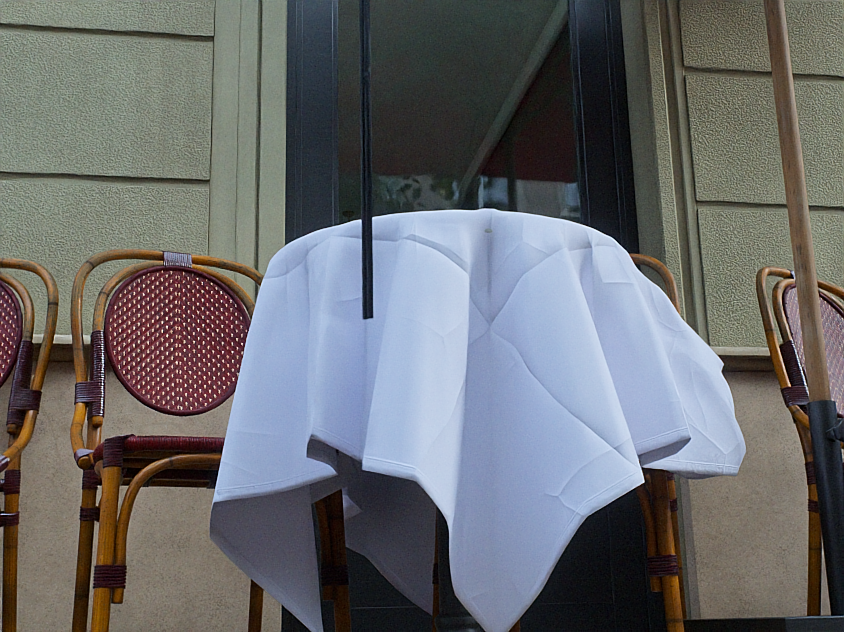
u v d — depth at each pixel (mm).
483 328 1669
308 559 1777
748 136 3017
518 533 1610
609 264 1755
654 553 1836
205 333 2348
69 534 2429
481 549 1615
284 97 2817
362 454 1650
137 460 2002
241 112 2789
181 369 2291
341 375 1618
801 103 3074
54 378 2510
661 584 1824
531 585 1587
